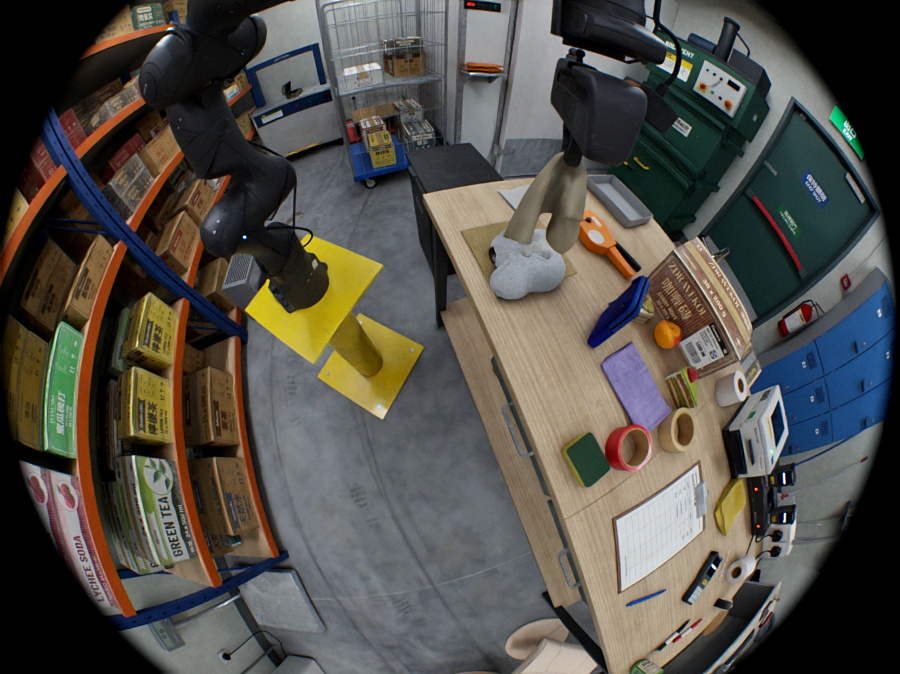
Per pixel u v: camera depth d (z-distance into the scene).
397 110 1.755
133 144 0.466
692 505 0.338
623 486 0.394
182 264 0.877
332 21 1.352
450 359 1.409
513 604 0.802
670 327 0.485
